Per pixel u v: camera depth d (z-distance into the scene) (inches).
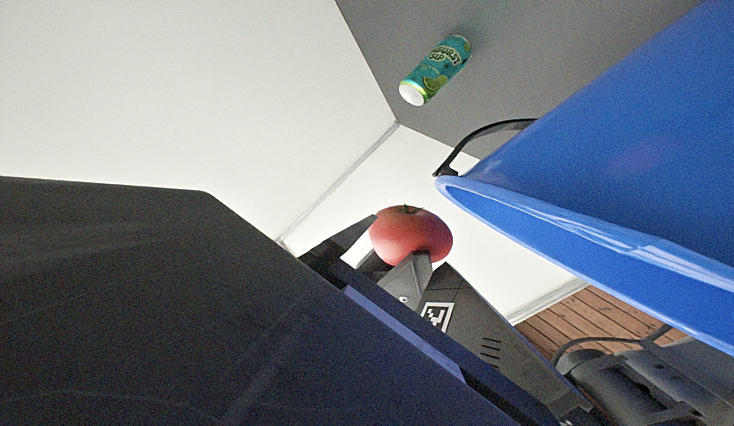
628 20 6.77
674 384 7.26
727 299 5.68
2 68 8.92
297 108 19.51
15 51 8.79
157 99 12.85
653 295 6.88
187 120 14.76
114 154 13.76
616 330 72.49
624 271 7.86
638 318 70.73
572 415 7.95
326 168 30.95
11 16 8.16
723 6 4.20
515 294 23.15
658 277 7.10
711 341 5.40
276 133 20.34
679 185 2.93
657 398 7.41
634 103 3.94
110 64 10.62
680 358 7.74
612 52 7.83
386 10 12.44
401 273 4.41
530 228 10.66
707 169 2.86
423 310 3.12
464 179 5.16
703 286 6.21
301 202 34.69
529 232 10.66
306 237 38.24
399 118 30.32
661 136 3.33
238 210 26.31
